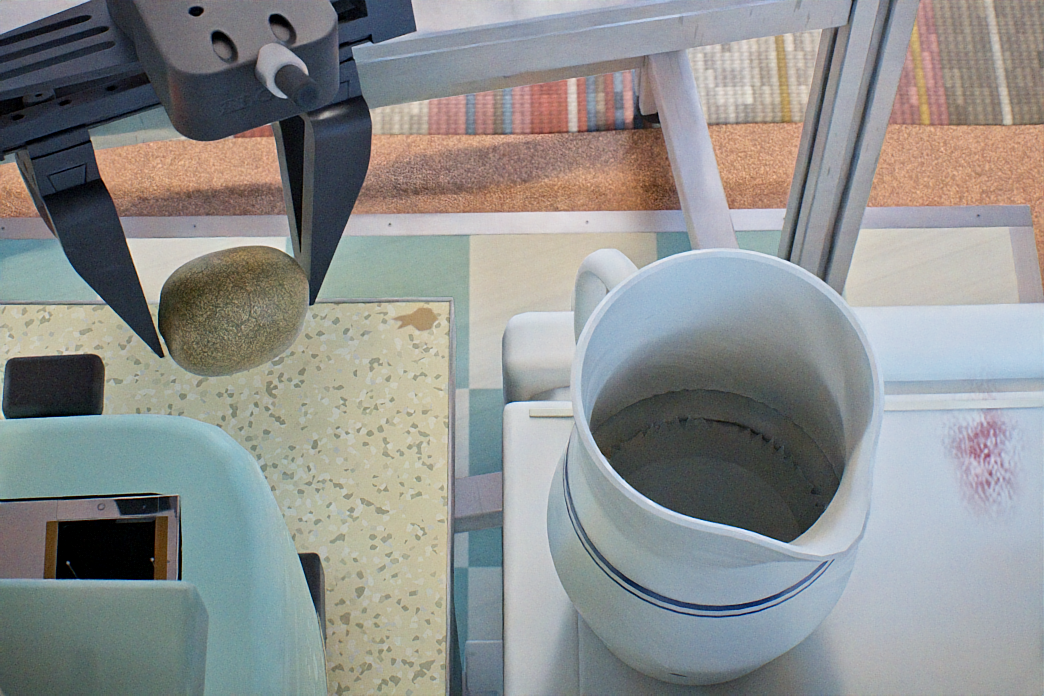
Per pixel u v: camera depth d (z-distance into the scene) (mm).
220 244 1975
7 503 677
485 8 1087
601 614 777
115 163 2030
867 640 853
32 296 1948
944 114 2035
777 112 2041
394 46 1082
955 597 862
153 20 520
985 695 838
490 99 2057
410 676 839
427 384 912
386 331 927
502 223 1980
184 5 524
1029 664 845
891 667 846
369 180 2013
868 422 702
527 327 940
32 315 935
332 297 1941
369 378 914
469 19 1084
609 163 2018
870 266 1946
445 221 1983
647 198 1995
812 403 797
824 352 745
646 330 759
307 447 897
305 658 722
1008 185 1994
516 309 1930
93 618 417
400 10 632
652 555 722
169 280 644
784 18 1125
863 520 675
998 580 866
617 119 2041
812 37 2089
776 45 2085
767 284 740
